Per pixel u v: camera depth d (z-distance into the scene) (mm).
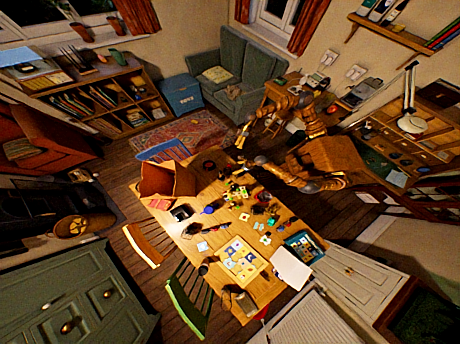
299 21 988
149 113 1796
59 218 1152
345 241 1447
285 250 660
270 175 1284
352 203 1611
